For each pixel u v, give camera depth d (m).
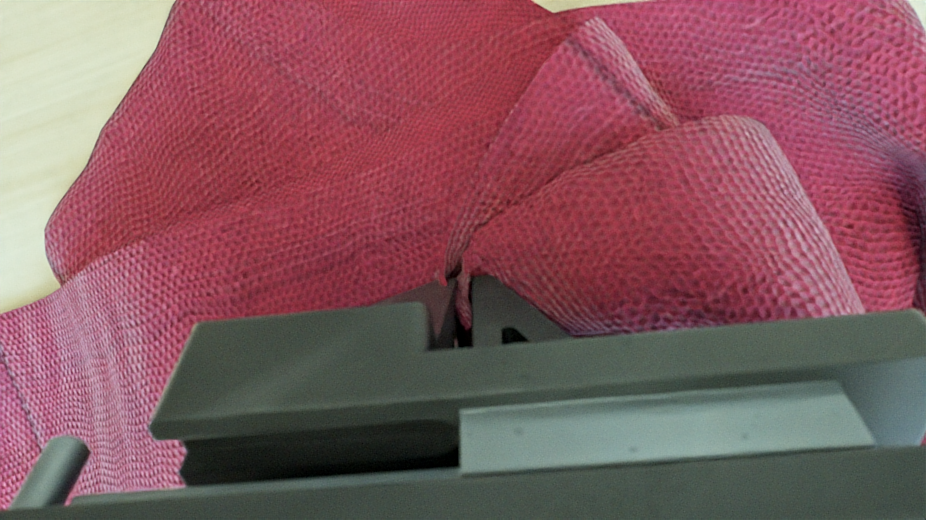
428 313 0.081
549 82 0.115
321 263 0.143
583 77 0.115
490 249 0.124
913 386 0.067
